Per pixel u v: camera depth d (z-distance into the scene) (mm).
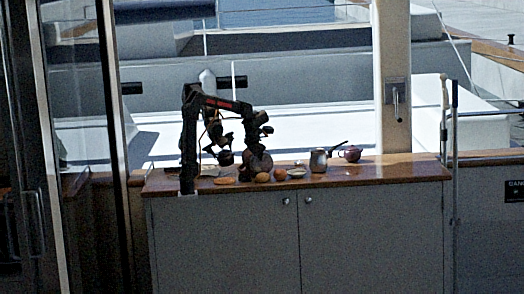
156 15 7505
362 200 3705
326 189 3691
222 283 3787
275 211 3712
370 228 3735
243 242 3744
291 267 3773
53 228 2655
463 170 4134
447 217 3727
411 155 4046
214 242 3742
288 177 3771
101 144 4083
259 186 3670
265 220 3721
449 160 4141
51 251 2671
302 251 3756
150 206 3701
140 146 8043
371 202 3707
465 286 4276
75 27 3952
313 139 7908
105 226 4180
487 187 4156
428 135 7001
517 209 4184
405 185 3691
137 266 4231
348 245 3752
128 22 7532
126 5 7499
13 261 3697
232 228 3728
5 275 3735
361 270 3781
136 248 4209
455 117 3754
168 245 3743
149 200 3694
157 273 3784
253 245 3747
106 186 4132
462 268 4248
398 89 4056
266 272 3778
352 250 3758
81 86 4016
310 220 3723
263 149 3603
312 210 3713
